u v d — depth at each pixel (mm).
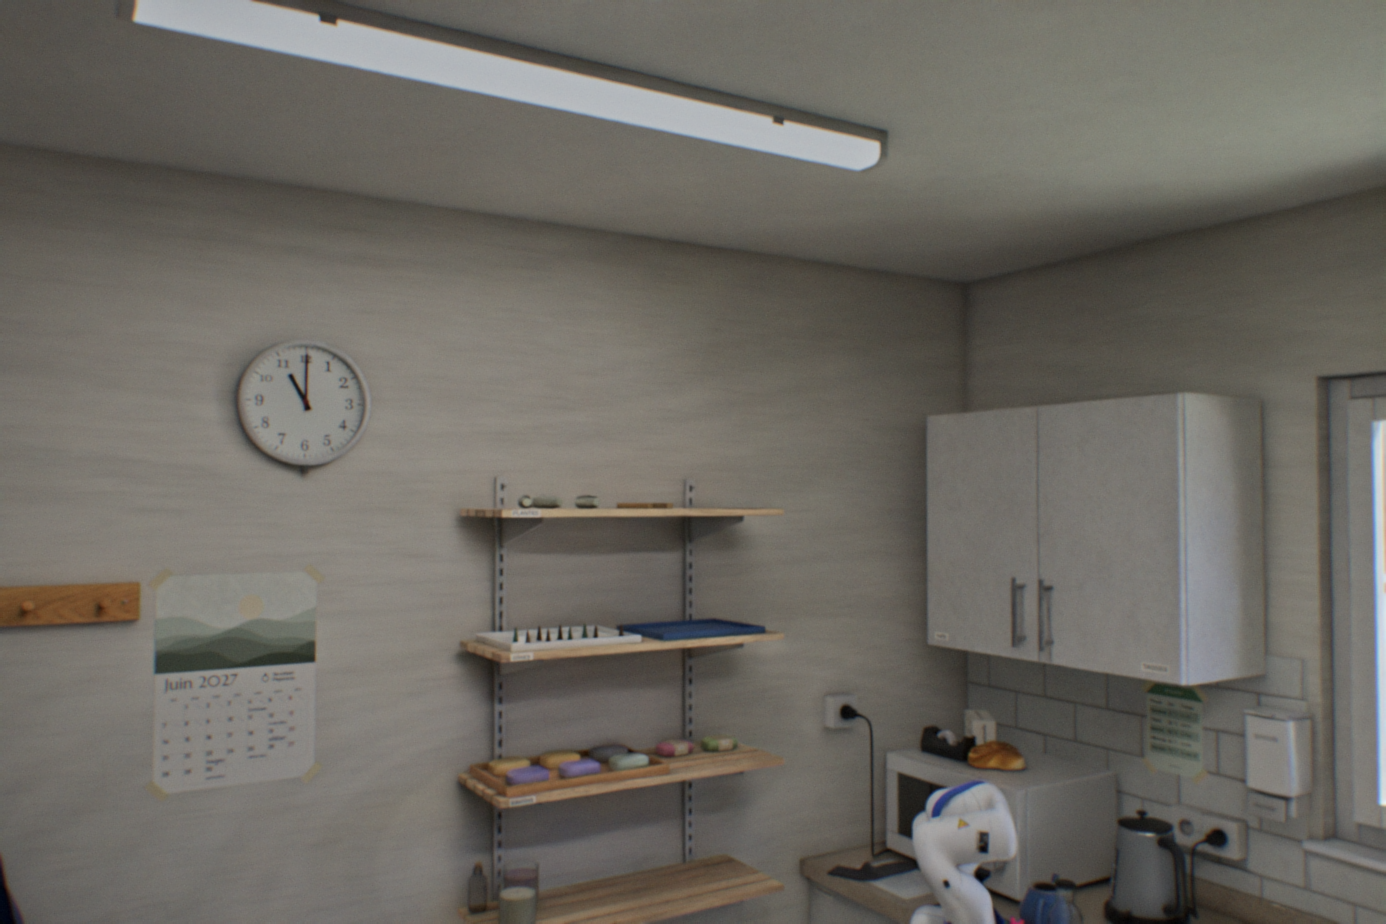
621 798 2606
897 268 3043
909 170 2141
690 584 2706
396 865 2323
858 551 3007
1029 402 3031
